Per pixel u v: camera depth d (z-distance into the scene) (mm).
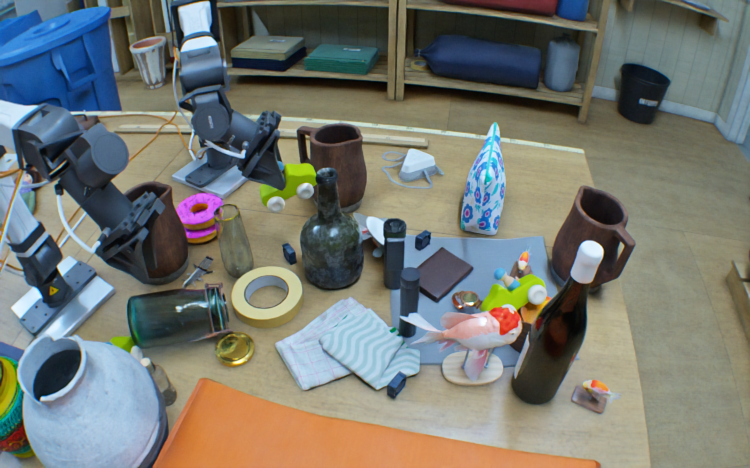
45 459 433
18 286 859
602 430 662
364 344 768
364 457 538
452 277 896
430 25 3049
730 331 1542
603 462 620
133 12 2954
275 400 709
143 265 632
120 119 1449
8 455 563
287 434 558
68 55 1695
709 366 1428
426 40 3125
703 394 1343
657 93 2665
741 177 2432
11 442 508
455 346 794
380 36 3161
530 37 2967
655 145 2643
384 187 1141
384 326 816
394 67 2787
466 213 1002
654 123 2886
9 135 511
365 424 574
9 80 1611
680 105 3001
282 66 2914
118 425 470
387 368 750
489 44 2704
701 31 2606
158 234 816
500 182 972
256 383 731
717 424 1245
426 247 981
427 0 2636
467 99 2972
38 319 765
